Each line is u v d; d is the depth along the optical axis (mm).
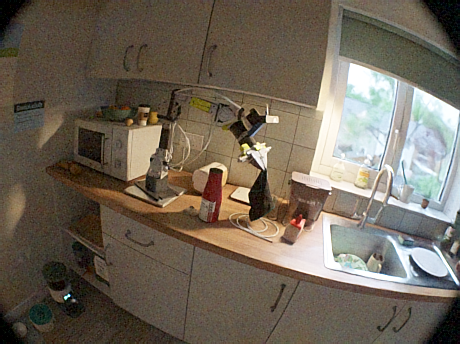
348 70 1155
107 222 1003
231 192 1263
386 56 938
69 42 967
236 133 933
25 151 926
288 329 818
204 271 872
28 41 708
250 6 802
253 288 817
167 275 950
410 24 774
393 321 646
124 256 1023
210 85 950
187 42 932
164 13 927
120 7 992
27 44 711
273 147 1239
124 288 1109
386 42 913
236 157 1321
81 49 1073
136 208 923
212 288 883
